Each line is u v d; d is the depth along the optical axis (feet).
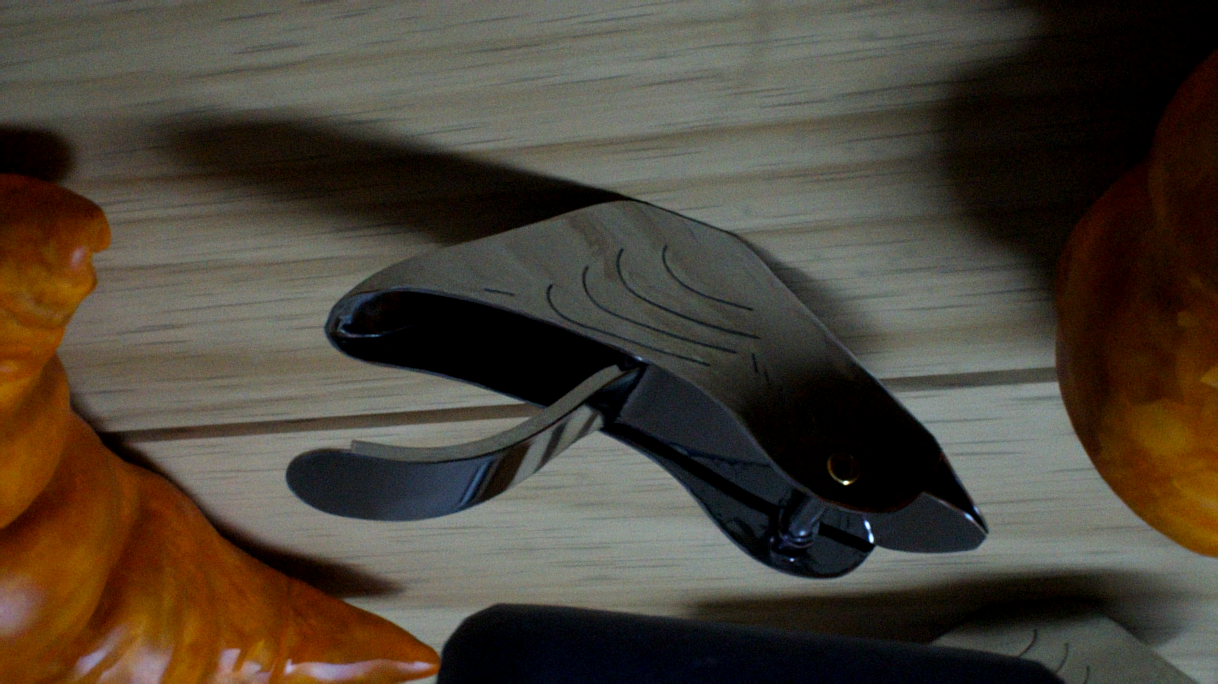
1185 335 0.967
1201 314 0.929
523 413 1.329
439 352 1.171
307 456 1.071
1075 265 1.010
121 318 1.331
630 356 1.200
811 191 1.138
